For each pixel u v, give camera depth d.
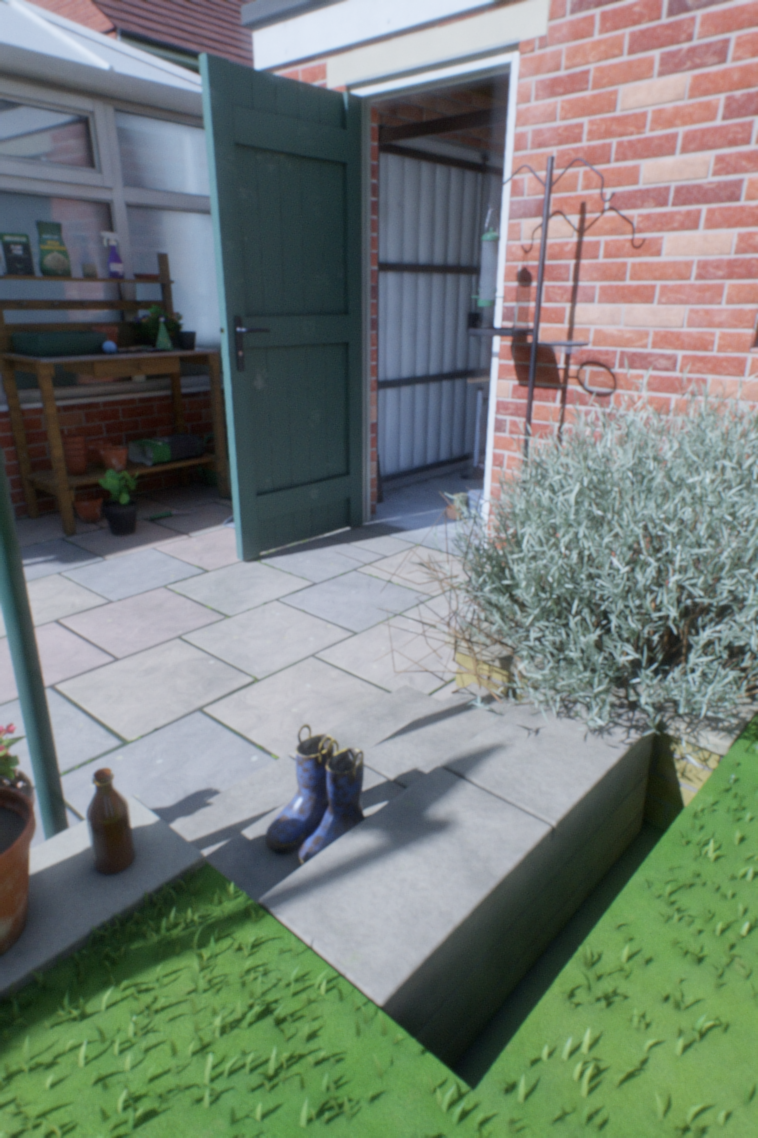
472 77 2.868
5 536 1.106
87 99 3.723
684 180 2.394
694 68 2.298
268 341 3.112
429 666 2.417
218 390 4.128
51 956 1.004
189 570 3.236
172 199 4.184
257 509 3.297
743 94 2.230
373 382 3.765
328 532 3.699
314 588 3.050
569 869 1.393
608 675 1.471
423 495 4.448
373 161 3.412
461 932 1.088
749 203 2.290
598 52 2.469
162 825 1.237
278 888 1.134
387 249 4.198
